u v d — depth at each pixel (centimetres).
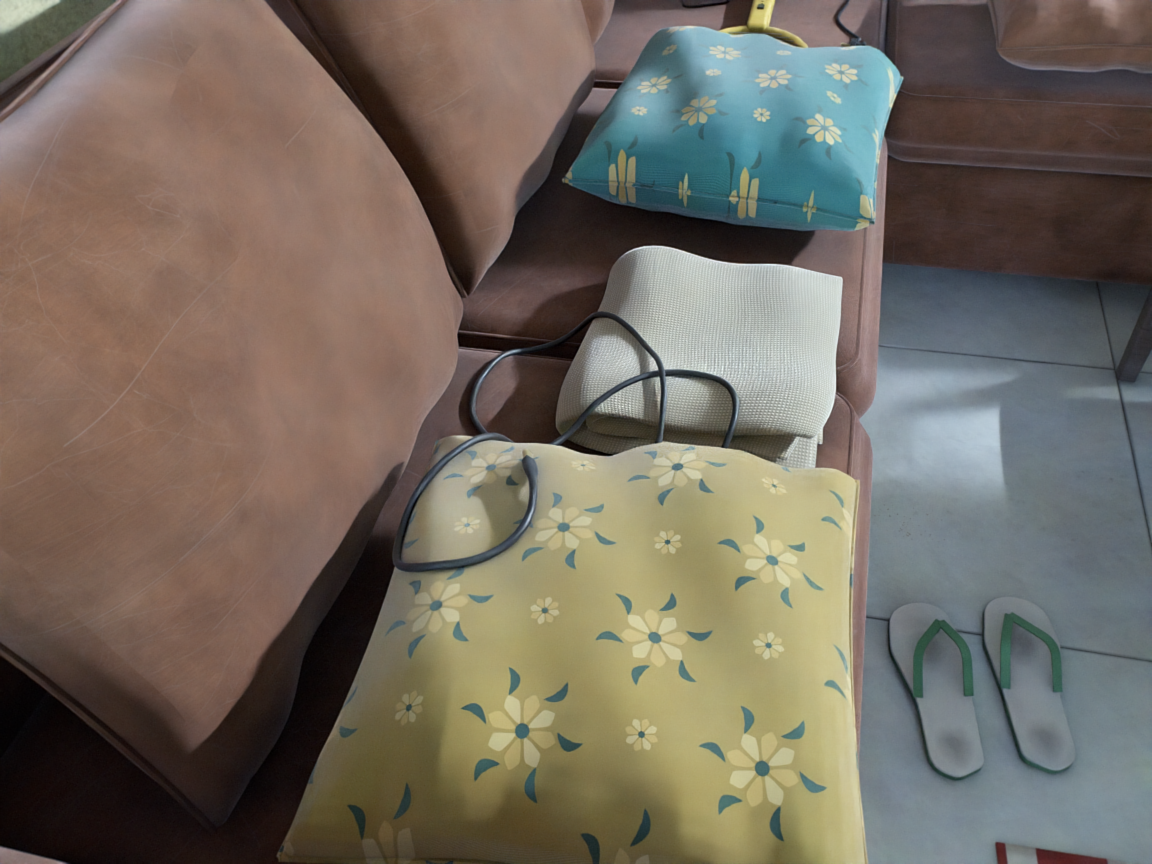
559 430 102.6
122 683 67.2
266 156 82.0
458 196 117.1
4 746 83.2
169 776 73.2
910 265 182.5
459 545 74.9
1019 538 144.3
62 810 78.4
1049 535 144.3
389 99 109.9
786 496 79.5
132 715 68.9
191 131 75.4
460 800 63.5
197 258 72.1
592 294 122.8
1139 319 159.6
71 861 75.8
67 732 83.3
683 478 78.0
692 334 109.6
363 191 93.4
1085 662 129.2
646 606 70.4
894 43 172.6
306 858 66.2
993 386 167.6
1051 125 155.1
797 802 62.1
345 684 84.5
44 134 67.5
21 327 61.1
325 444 80.9
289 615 77.5
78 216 65.6
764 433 98.5
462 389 111.4
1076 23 147.5
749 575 71.8
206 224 73.1
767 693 65.8
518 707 65.5
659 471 79.4
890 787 118.7
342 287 87.0
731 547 73.3
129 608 65.9
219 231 74.1
